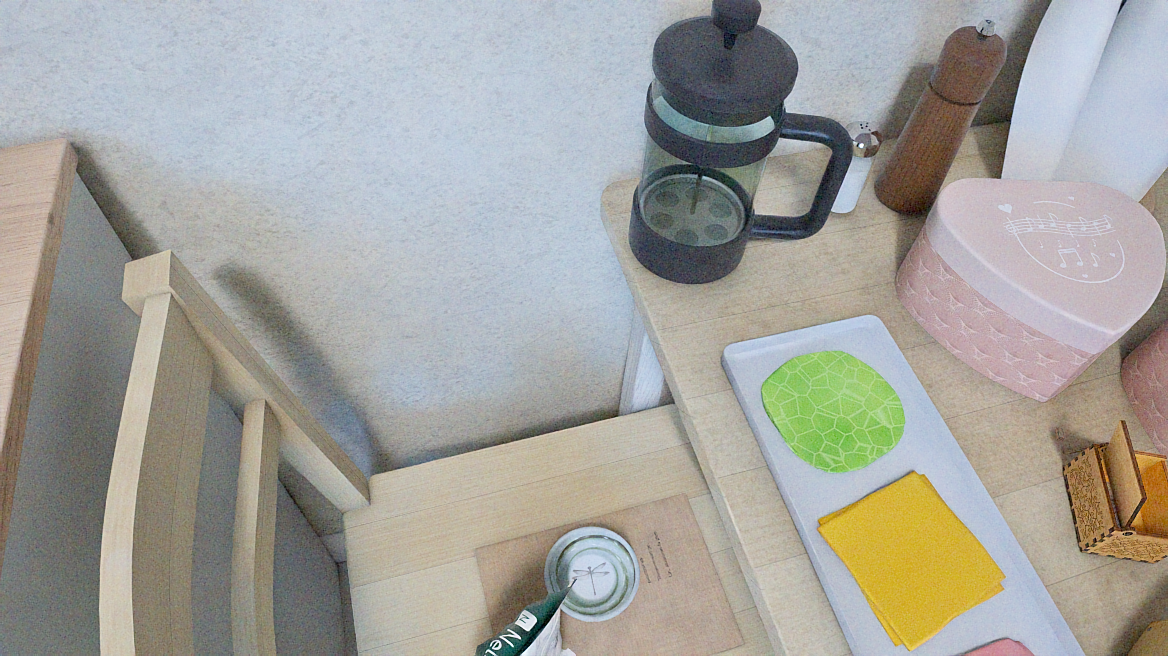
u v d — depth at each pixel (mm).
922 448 525
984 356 556
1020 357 535
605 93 617
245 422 581
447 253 717
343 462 742
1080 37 573
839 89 684
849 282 619
